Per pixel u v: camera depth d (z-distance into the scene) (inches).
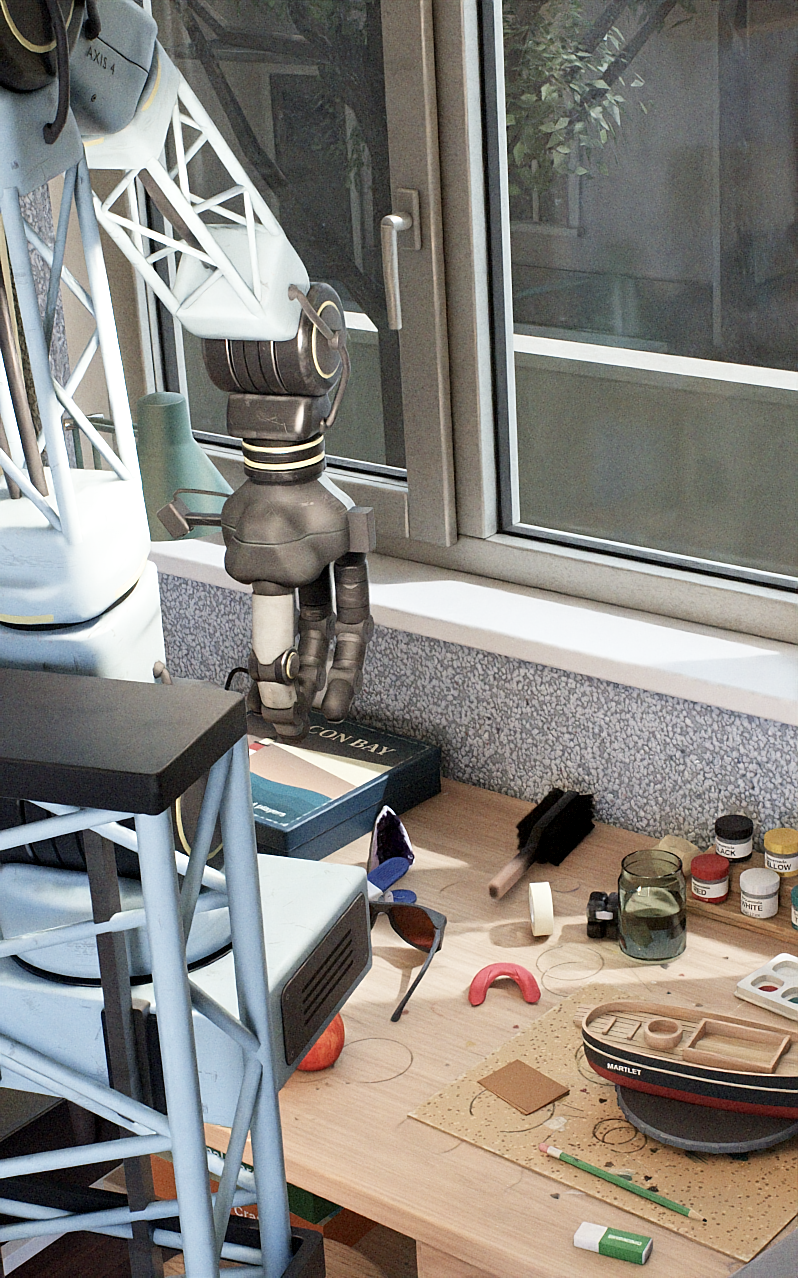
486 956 87.35
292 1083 79.43
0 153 43.06
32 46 42.74
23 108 43.32
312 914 54.82
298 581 60.45
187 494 88.77
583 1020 77.16
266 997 48.78
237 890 47.47
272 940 53.67
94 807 43.28
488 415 100.11
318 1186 74.64
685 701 93.80
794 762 91.23
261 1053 49.10
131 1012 50.71
